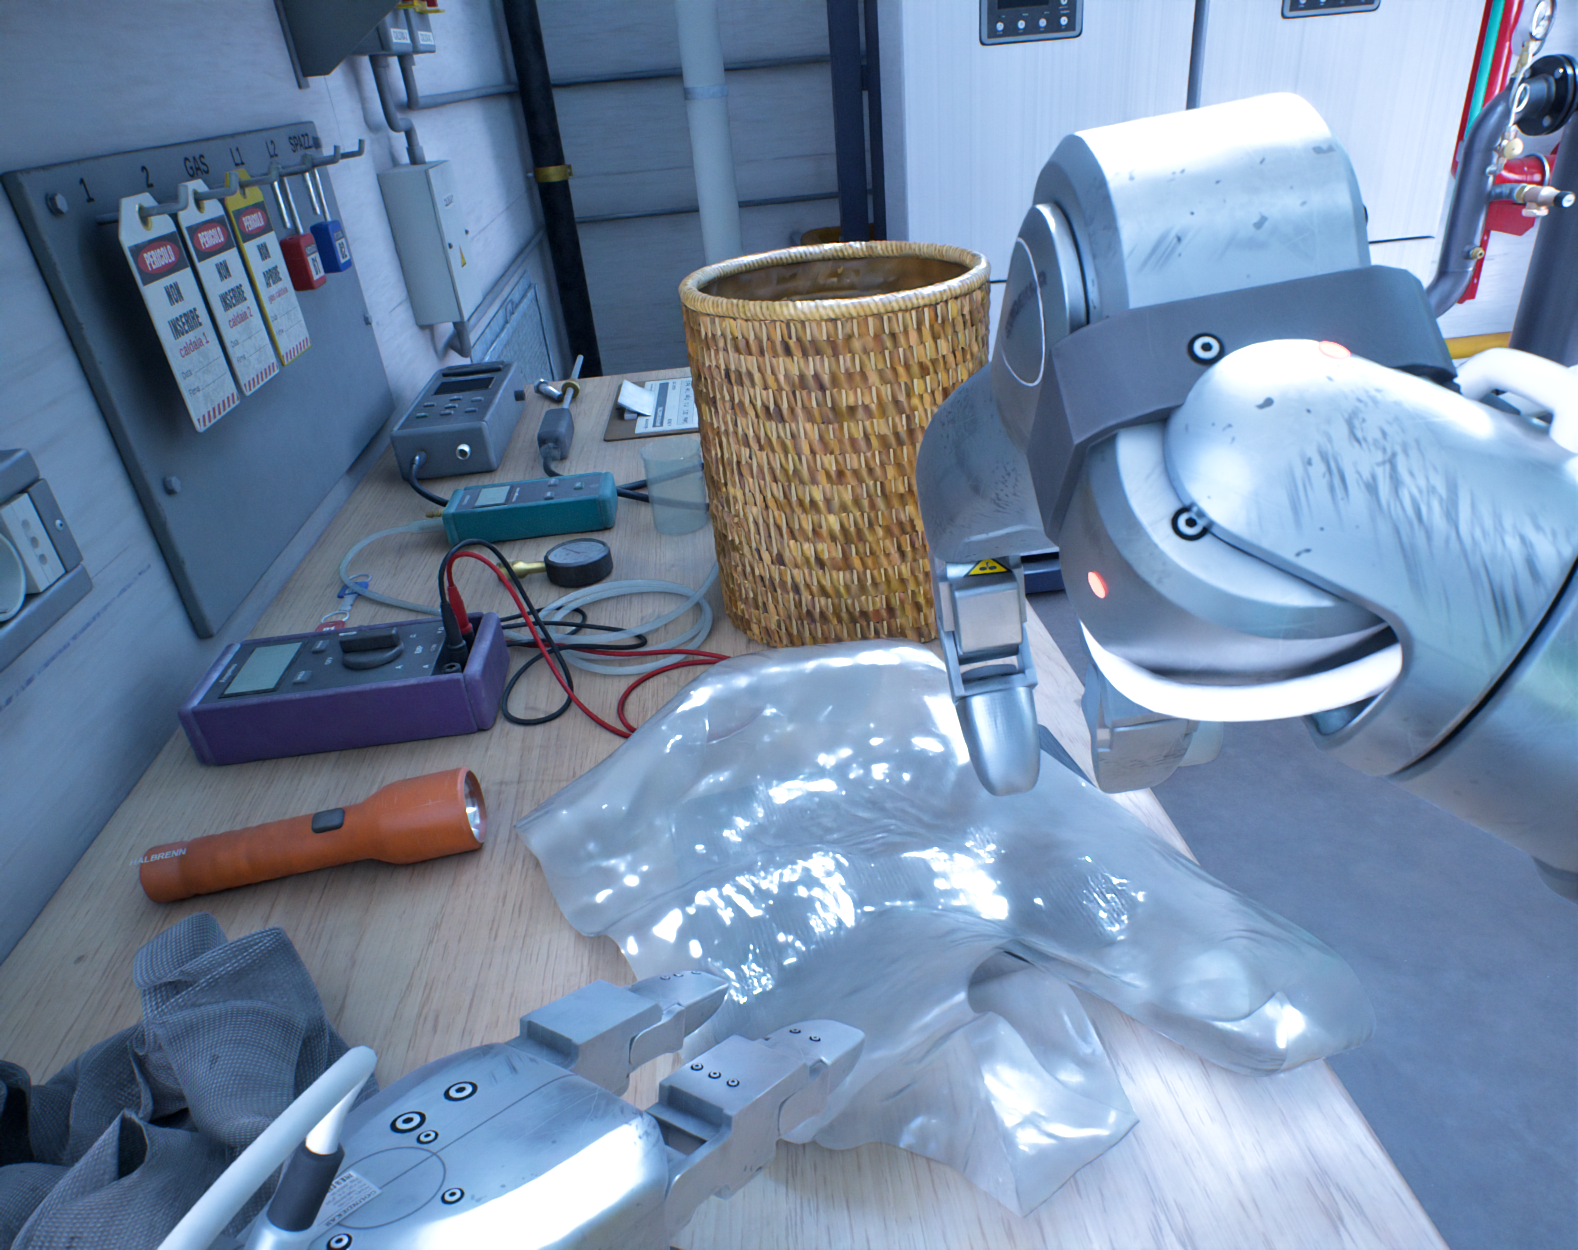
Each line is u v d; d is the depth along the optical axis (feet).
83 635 2.014
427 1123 0.829
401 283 4.446
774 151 8.875
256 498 2.737
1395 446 0.468
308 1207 0.653
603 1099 0.864
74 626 1.991
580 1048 0.988
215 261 2.466
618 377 4.560
